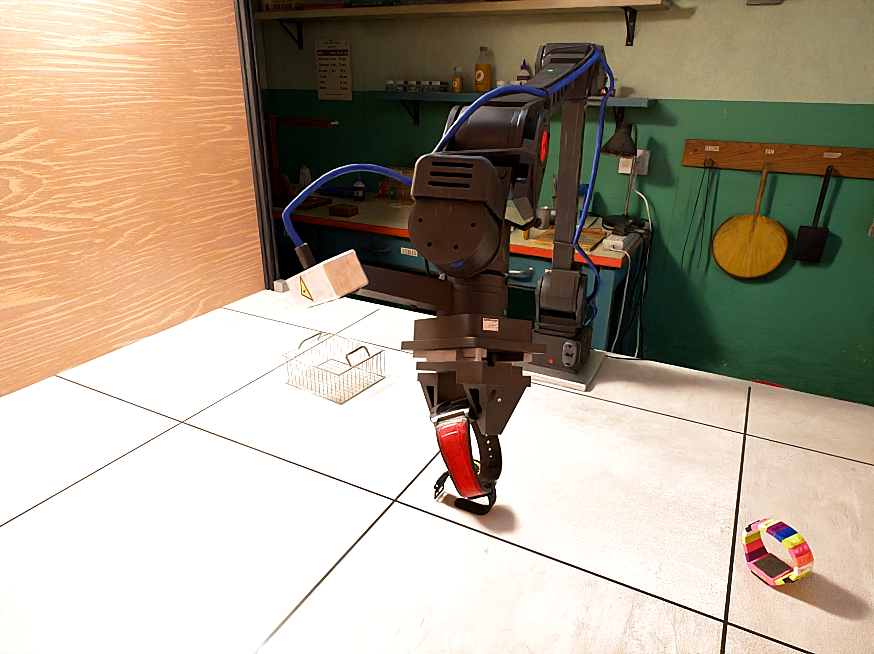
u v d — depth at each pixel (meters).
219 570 0.682
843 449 0.918
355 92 2.666
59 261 1.081
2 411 0.995
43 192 1.034
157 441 0.919
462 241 0.405
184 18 1.208
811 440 0.940
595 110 2.231
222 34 1.296
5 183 0.979
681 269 2.287
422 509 0.782
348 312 1.423
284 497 0.801
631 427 0.970
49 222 1.052
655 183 2.223
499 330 0.445
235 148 1.389
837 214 1.996
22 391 1.058
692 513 0.780
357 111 2.695
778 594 0.659
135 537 0.729
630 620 0.625
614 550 0.718
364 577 0.675
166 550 0.710
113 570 0.681
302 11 2.438
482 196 0.396
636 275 2.309
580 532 0.745
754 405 1.039
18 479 0.830
